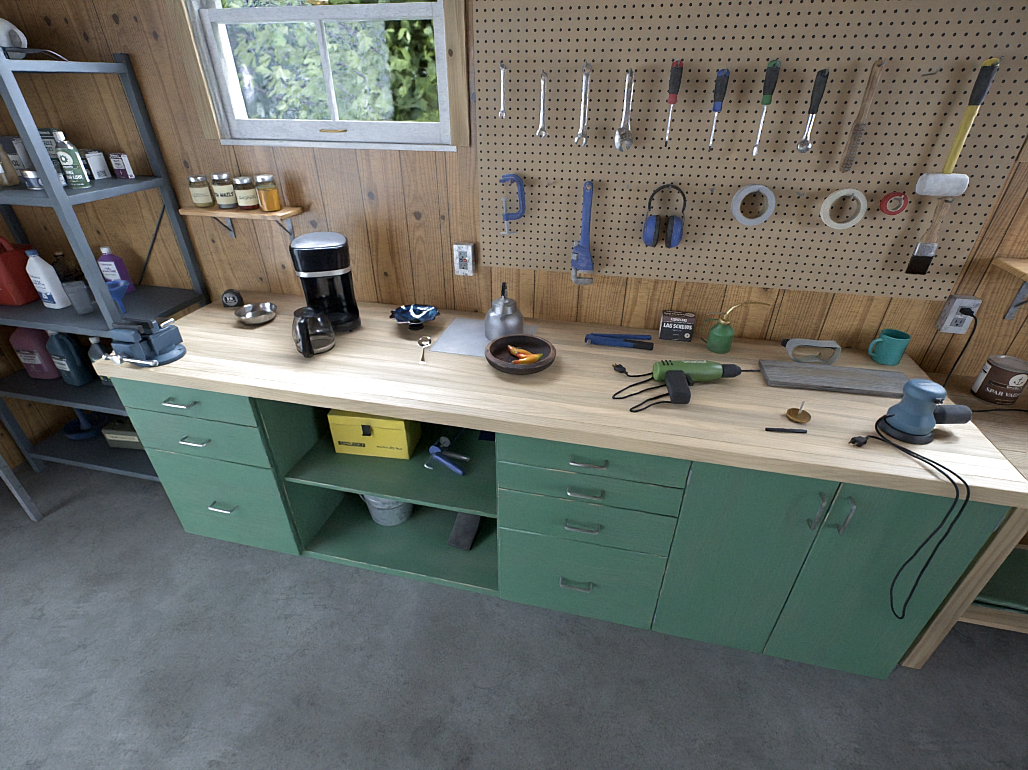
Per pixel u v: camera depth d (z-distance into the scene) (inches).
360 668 66.17
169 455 71.70
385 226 74.72
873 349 65.16
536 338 66.35
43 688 63.94
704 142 58.89
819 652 61.51
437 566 74.98
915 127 53.70
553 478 57.04
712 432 51.63
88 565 80.19
